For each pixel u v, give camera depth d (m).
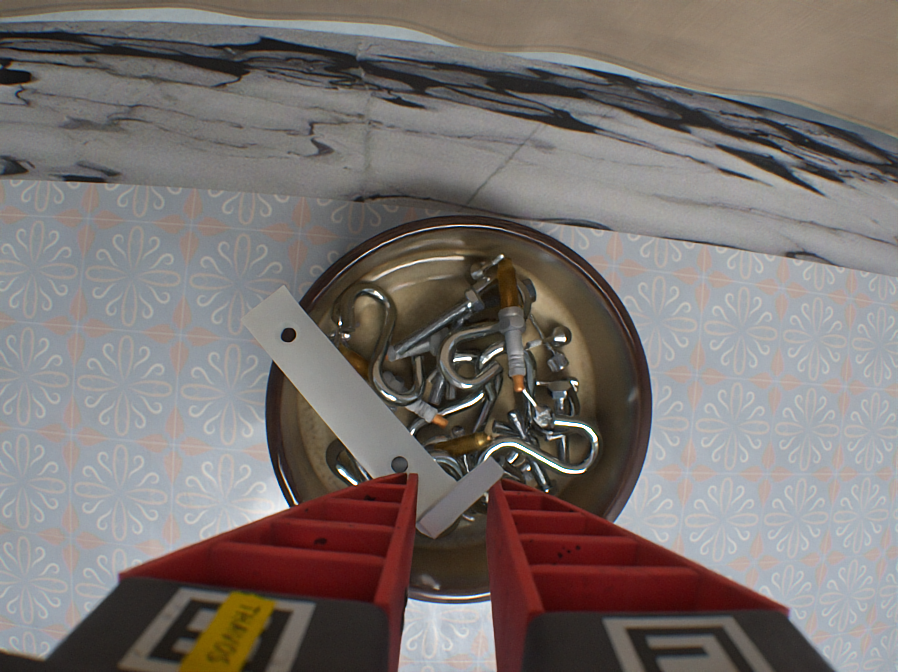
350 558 0.094
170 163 0.361
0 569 0.347
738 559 0.420
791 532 0.426
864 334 0.433
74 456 0.354
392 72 0.380
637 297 0.405
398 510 0.124
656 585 0.094
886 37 0.301
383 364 0.370
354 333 0.367
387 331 0.352
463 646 0.391
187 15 1.112
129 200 0.357
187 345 0.364
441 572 0.336
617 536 0.112
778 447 0.423
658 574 0.094
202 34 0.362
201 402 0.366
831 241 0.428
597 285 0.320
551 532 0.125
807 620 0.431
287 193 0.372
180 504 0.364
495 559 0.126
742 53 0.346
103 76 0.353
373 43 0.378
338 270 0.301
